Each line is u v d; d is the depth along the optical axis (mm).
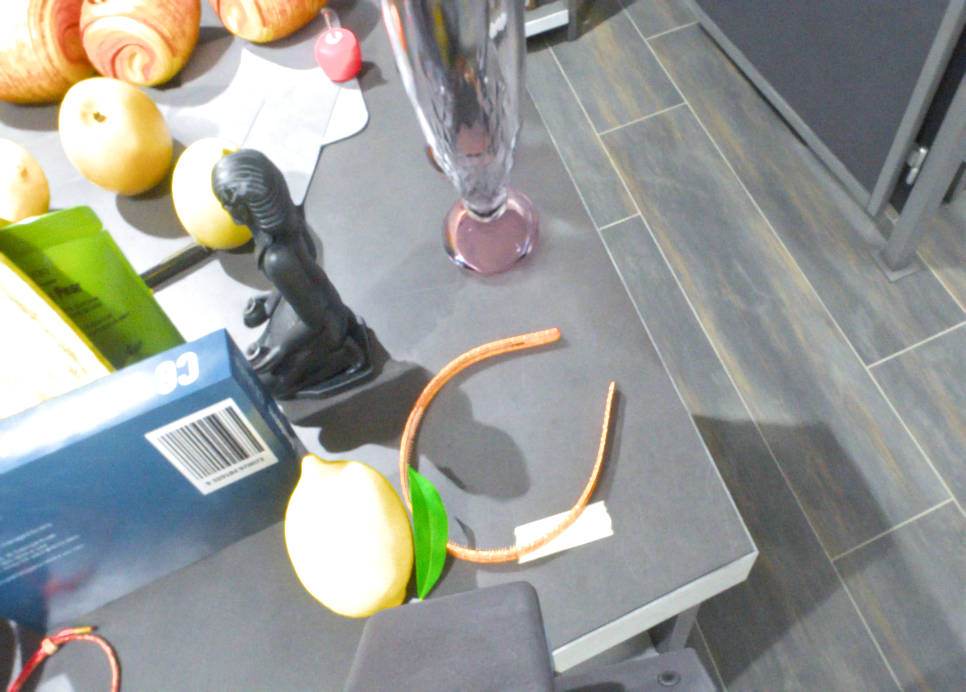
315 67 609
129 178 507
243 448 339
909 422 1438
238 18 593
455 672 93
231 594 379
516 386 435
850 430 1437
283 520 399
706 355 1549
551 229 499
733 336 1571
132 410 296
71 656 367
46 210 512
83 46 566
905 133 1392
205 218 460
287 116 576
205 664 361
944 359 1508
